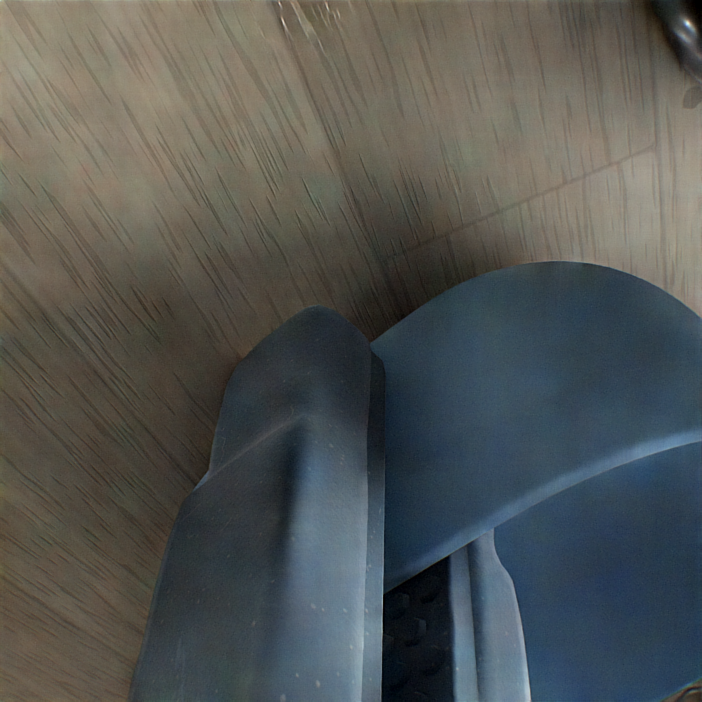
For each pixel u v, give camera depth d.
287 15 0.087
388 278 0.119
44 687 0.183
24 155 0.091
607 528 0.166
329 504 0.073
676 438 0.080
